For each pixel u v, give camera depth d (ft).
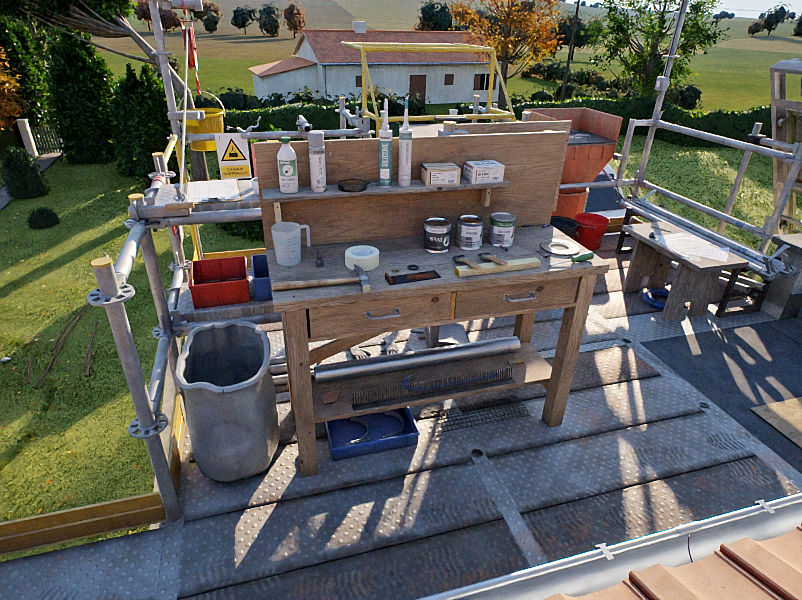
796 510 4.006
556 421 7.826
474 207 7.282
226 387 5.833
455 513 6.450
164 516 6.259
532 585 3.405
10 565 5.715
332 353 7.815
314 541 6.062
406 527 6.257
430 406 8.215
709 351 9.788
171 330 7.184
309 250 6.712
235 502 6.519
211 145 11.435
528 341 8.531
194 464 7.051
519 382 7.557
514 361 7.965
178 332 7.165
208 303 7.570
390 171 6.389
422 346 9.709
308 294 5.656
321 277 6.029
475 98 15.159
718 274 10.536
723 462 7.320
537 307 6.642
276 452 7.278
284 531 6.170
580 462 7.245
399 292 5.853
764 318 10.940
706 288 10.637
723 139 11.765
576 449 7.463
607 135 14.190
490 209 7.371
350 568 5.776
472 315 6.385
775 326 10.645
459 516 6.413
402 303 6.003
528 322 8.327
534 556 5.958
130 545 5.962
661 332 10.348
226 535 6.105
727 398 8.566
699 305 10.829
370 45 13.682
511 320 10.625
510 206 7.441
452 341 9.837
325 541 6.065
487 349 7.958
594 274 6.555
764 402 8.497
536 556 5.958
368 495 6.662
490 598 3.328
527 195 7.433
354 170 6.537
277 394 8.388
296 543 6.034
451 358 7.818
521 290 6.414
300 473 6.955
